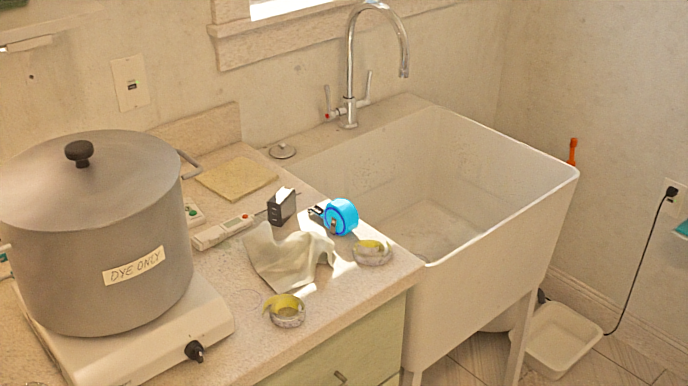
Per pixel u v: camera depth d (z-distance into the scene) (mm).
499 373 2139
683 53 1756
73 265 839
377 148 1764
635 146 1969
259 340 1030
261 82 1571
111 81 1311
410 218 1924
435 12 1887
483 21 2060
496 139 1728
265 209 1312
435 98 2064
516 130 2300
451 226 1893
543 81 2140
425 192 1982
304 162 1601
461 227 1889
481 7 2023
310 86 1684
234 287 1134
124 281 879
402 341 1436
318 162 1634
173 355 957
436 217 1929
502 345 2242
